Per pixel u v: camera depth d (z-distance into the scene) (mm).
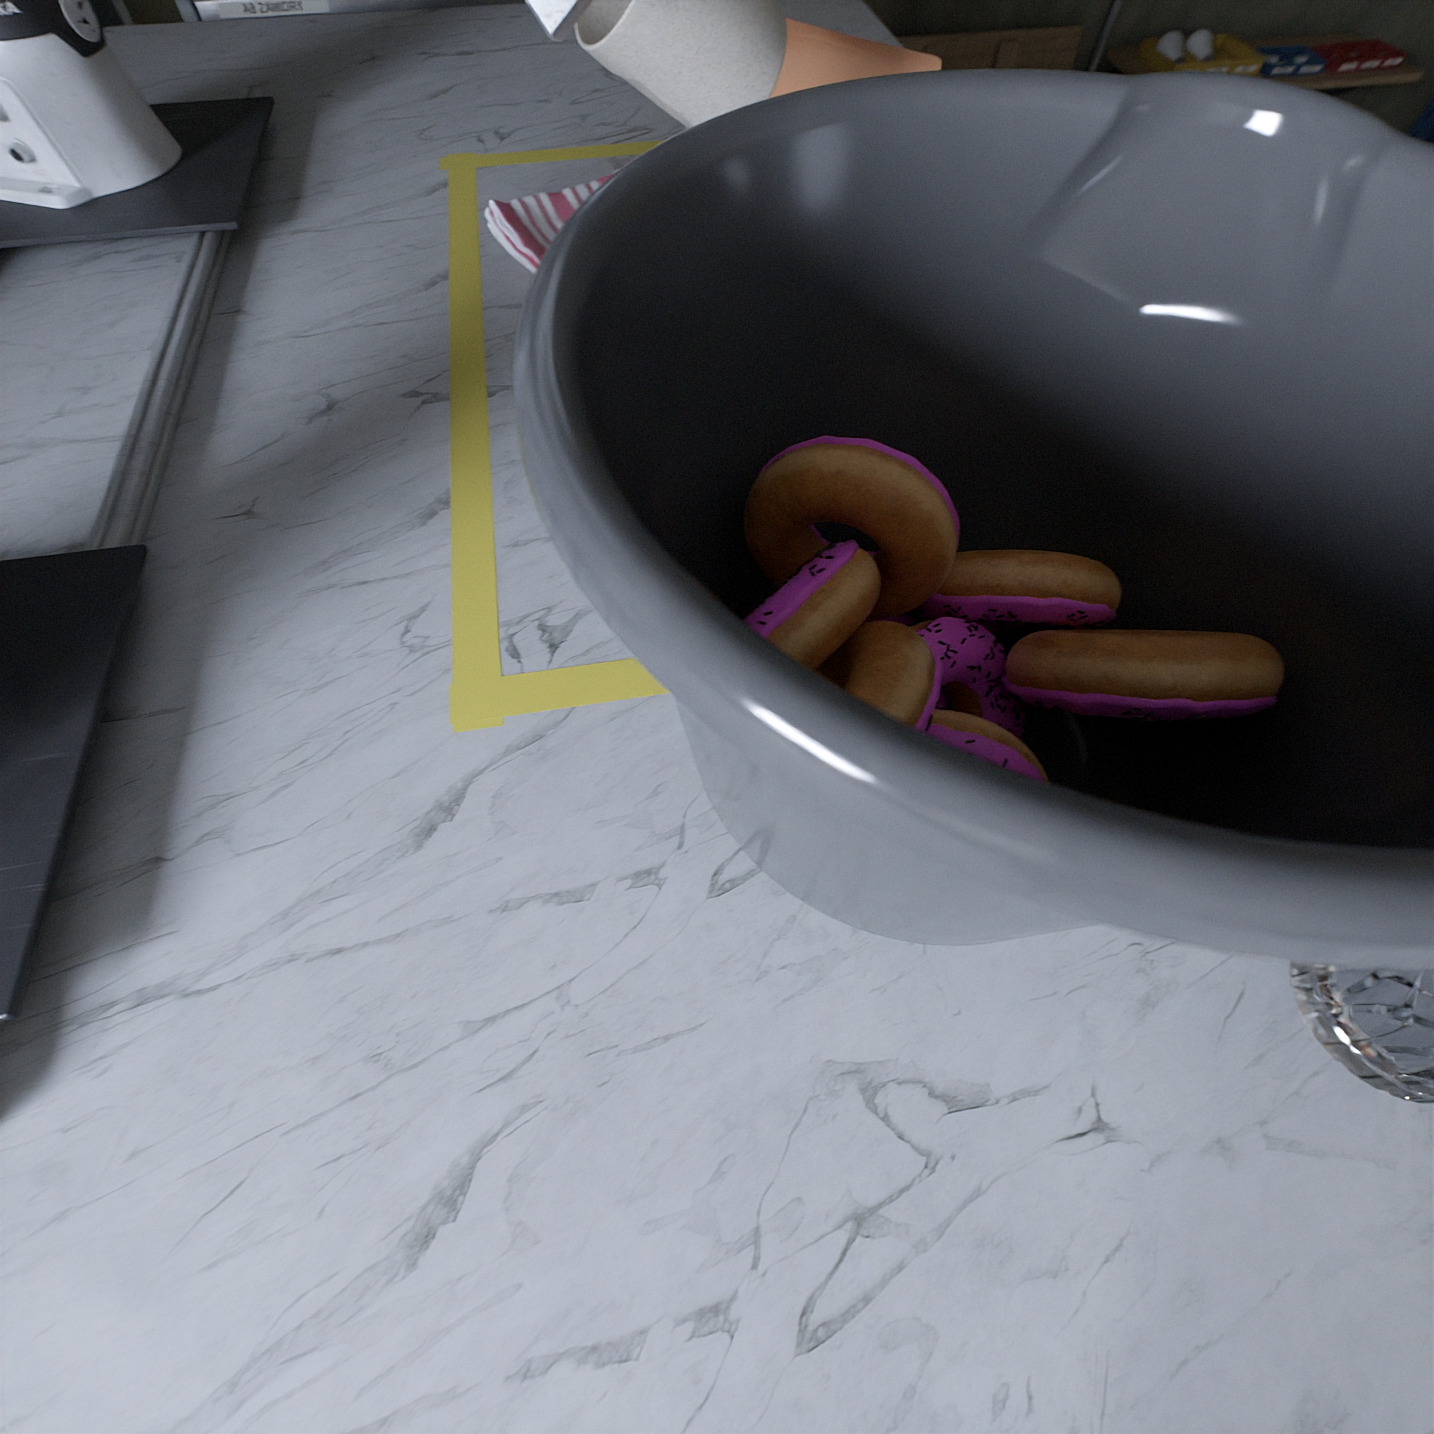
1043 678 294
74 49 608
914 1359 268
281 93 852
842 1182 296
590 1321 273
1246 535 314
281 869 364
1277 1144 303
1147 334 311
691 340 277
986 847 117
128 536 469
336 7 1033
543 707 414
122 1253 284
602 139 791
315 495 503
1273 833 248
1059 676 287
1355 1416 260
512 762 396
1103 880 113
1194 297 296
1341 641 273
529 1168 298
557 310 188
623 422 240
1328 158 258
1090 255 304
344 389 564
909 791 119
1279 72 1725
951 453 381
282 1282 279
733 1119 308
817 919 352
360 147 780
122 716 410
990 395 354
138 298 629
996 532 406
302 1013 329
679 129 804
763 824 260
